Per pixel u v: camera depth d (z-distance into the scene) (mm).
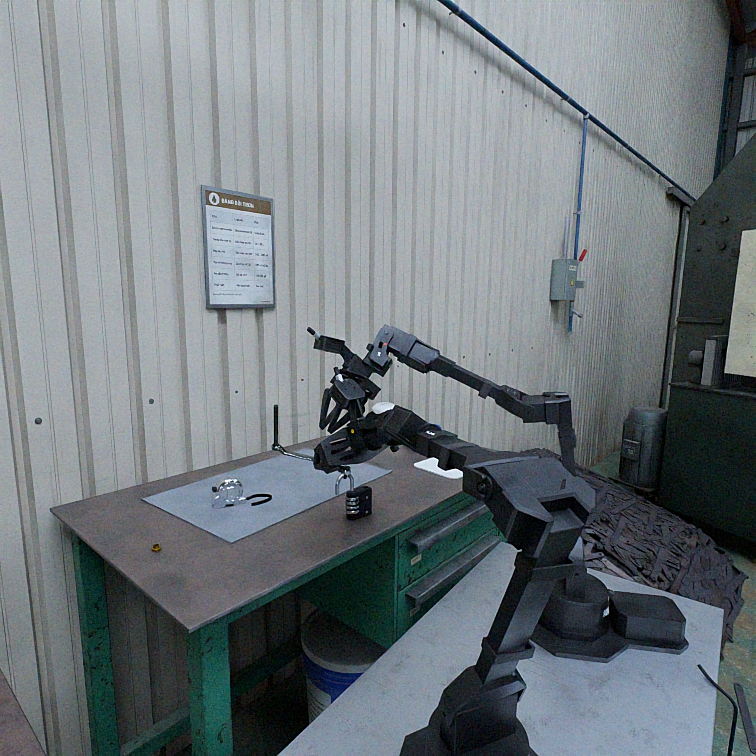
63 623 1192
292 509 1121
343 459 846
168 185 1273
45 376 1105
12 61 997
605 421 4194
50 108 1068
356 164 1726
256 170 1446
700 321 3162
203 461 1418
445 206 2142
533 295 2884
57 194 1096
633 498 2607
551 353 3175
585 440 3866
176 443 1351
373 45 1733
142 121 1194
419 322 2100
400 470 1395
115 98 1157
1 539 1078
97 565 1161
